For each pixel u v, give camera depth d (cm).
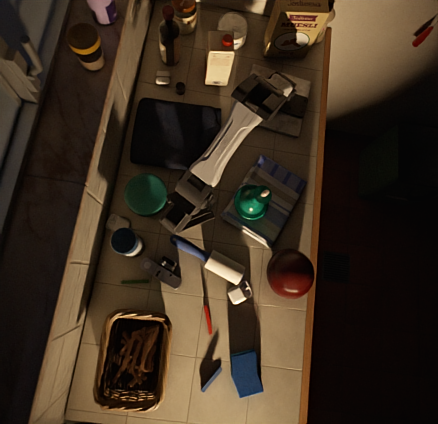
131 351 95.5
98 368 87.3
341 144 218.4
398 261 204.0
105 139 91.6
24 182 74.5
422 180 200.5
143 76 118.2
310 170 116.0
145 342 94.8
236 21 120.4
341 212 207.8
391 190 184.3
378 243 205.4
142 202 102.0
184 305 102.0
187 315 101.5
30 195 74.0
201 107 115.3
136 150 109.1
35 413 71.8
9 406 64.6
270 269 98.6
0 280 69.5
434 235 210.0
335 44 139.1
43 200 74.0
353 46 138.8
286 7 103.5
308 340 102.9
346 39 135.5
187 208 85.6
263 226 108.3
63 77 81.0
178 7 111.5
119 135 106.1
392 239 206.9
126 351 96.9
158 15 124.4
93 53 79.4
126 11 86.9
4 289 69.2
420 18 120.8
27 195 73.9
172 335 99.8
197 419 95.4
